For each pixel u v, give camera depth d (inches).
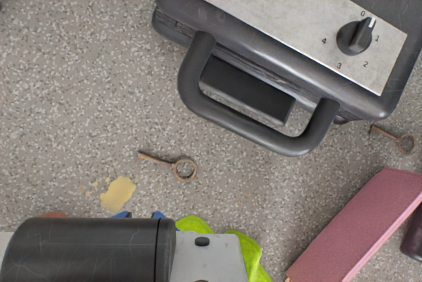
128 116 15.21
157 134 15.45
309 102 14.83
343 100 12.46
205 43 11.80
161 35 14.30
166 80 15.43
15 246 4.55
